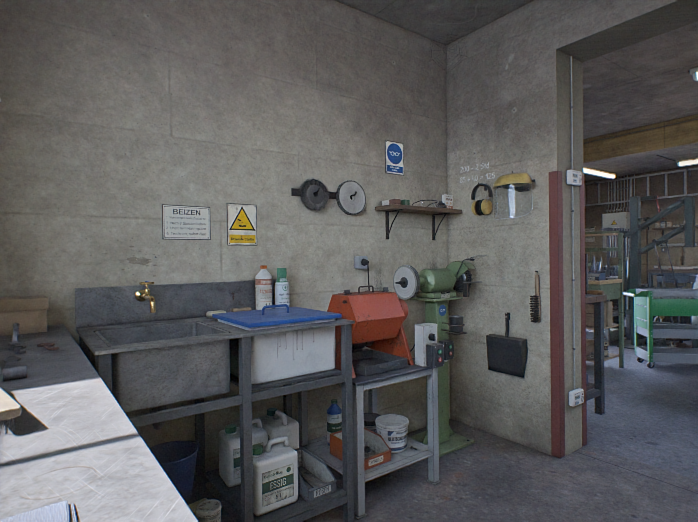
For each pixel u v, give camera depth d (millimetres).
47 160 1748
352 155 2639
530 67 2614
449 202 3008
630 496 2103
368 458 2062
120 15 1903
